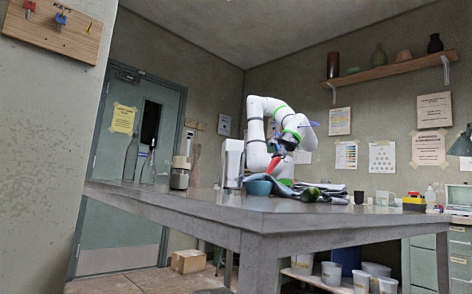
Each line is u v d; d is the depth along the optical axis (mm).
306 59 3166
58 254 702
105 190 825
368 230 550
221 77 3639
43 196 687
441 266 1018
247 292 336
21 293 645
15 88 662
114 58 2657
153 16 2866
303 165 2927
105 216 2511
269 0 2455
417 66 2224
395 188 2231
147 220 2792
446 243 1019
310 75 3080
